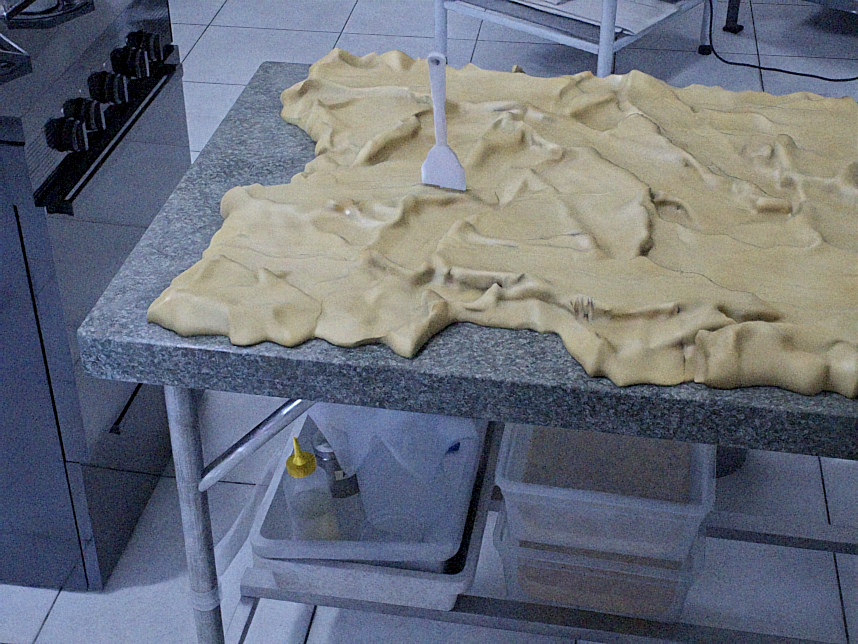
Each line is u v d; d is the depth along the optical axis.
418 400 1.523
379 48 4.385
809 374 1.452
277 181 1.866
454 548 1.957
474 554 2.023
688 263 1.657
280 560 2.013
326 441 2.165
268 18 4.597
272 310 1.553
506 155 1.892
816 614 2.338
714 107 2.024
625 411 1.481
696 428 1.477
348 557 1.982
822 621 2.325
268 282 1.594
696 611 2.343
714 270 1.646
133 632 2.304
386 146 1.899
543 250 1.649
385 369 1.507
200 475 1.752
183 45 4.404
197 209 1.801
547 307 1.567
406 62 2.109
